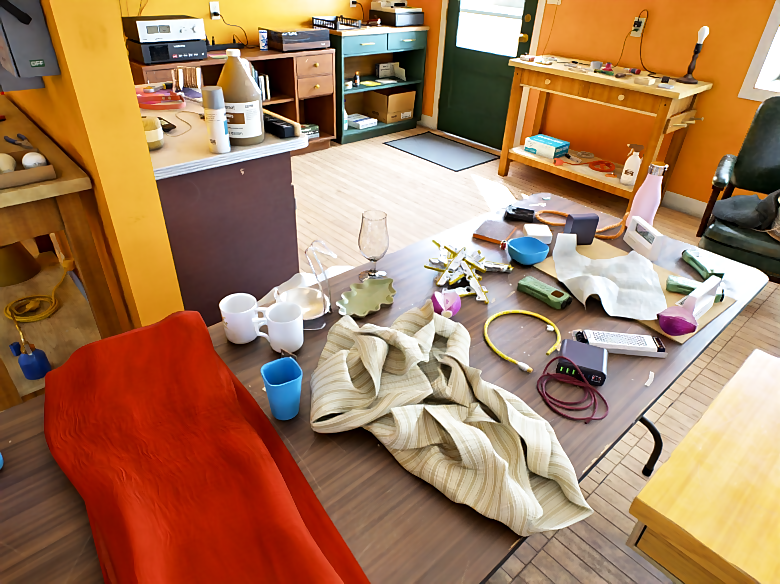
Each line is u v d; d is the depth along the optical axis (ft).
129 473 2.491
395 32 14.375
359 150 14.627
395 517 2.527
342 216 10.937
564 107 13.071
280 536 2.243
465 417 2.955
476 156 14.523
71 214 4.793
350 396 2.986
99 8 3.958
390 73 16.086
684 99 10.267
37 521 2.439
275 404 2.910
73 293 6.935
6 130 5.642
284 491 2.458
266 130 6.264
